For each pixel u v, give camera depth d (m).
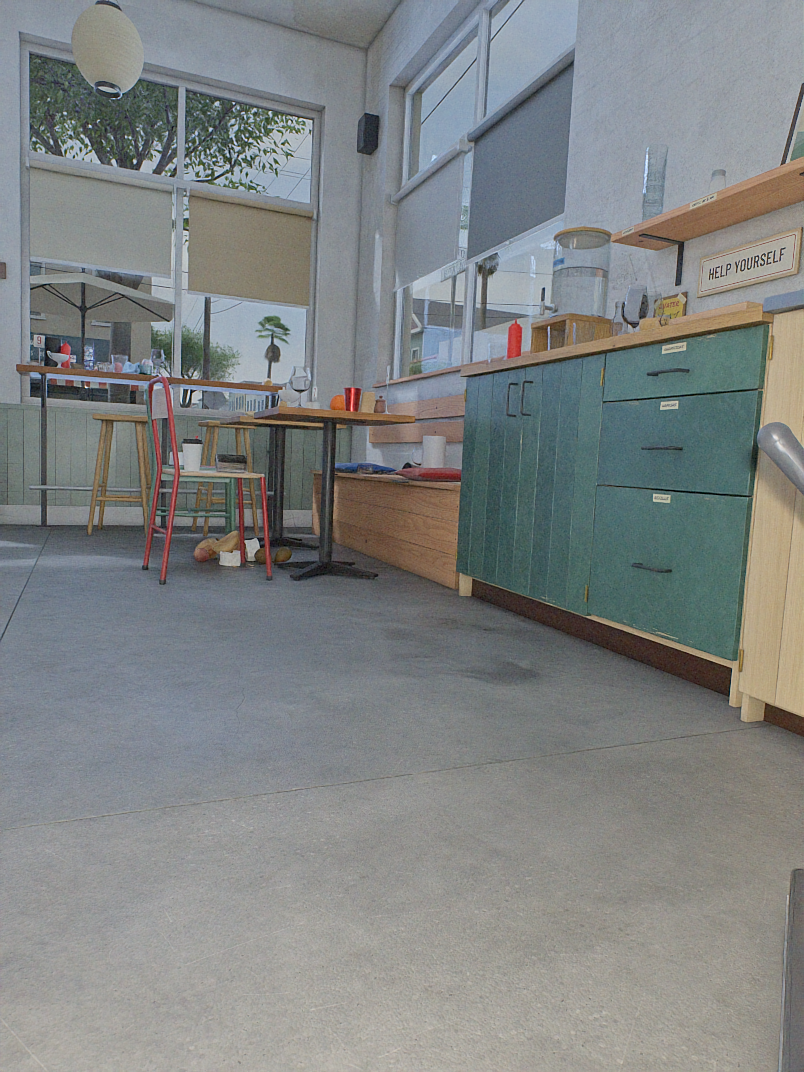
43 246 4.825
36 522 4.913
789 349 1.507
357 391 3.422
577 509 2.258
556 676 1.916
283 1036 0.686
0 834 1.016
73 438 4.947
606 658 2.124
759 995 0.771
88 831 1.035
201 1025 0.695
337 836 1.053
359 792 1.196
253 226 5.335
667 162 2.592
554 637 2.356
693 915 0.905
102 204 4.936
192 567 3.423
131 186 4.995
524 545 2.532
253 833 1.051
